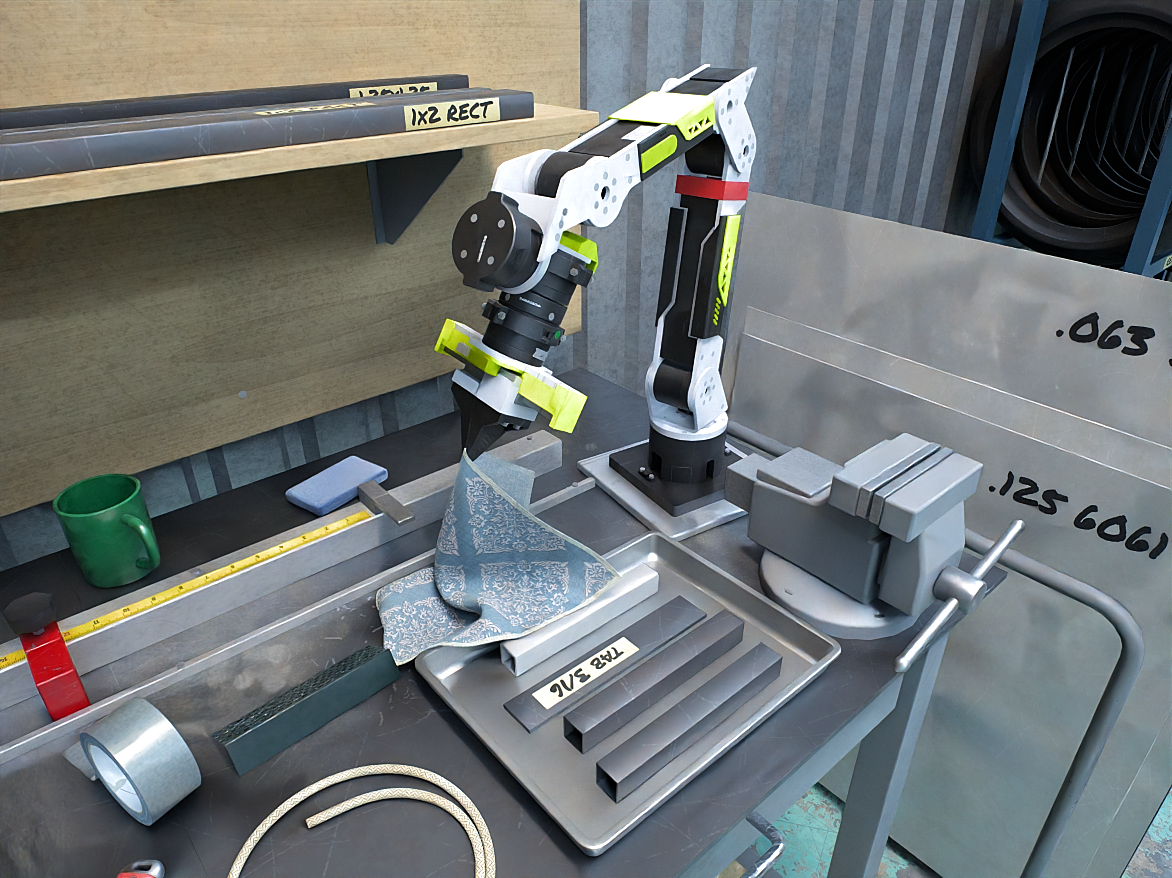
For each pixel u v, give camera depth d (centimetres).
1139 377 102.5
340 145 72.1
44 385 84.7
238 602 81.1
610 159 64.3
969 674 130.6
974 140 199.3
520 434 113.3
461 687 71.5
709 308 86.5
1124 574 108.9
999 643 125.3
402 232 100.2
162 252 87.5
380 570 86.7
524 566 78.3
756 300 145.9
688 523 92.3
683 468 95.9
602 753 65.3
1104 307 103.7
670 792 59.3
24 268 79.6
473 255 60.6
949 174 214.2
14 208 58.0
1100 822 119.7
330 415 116.9
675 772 63.7
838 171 181.2
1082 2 172.4
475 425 68.6
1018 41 179.7
